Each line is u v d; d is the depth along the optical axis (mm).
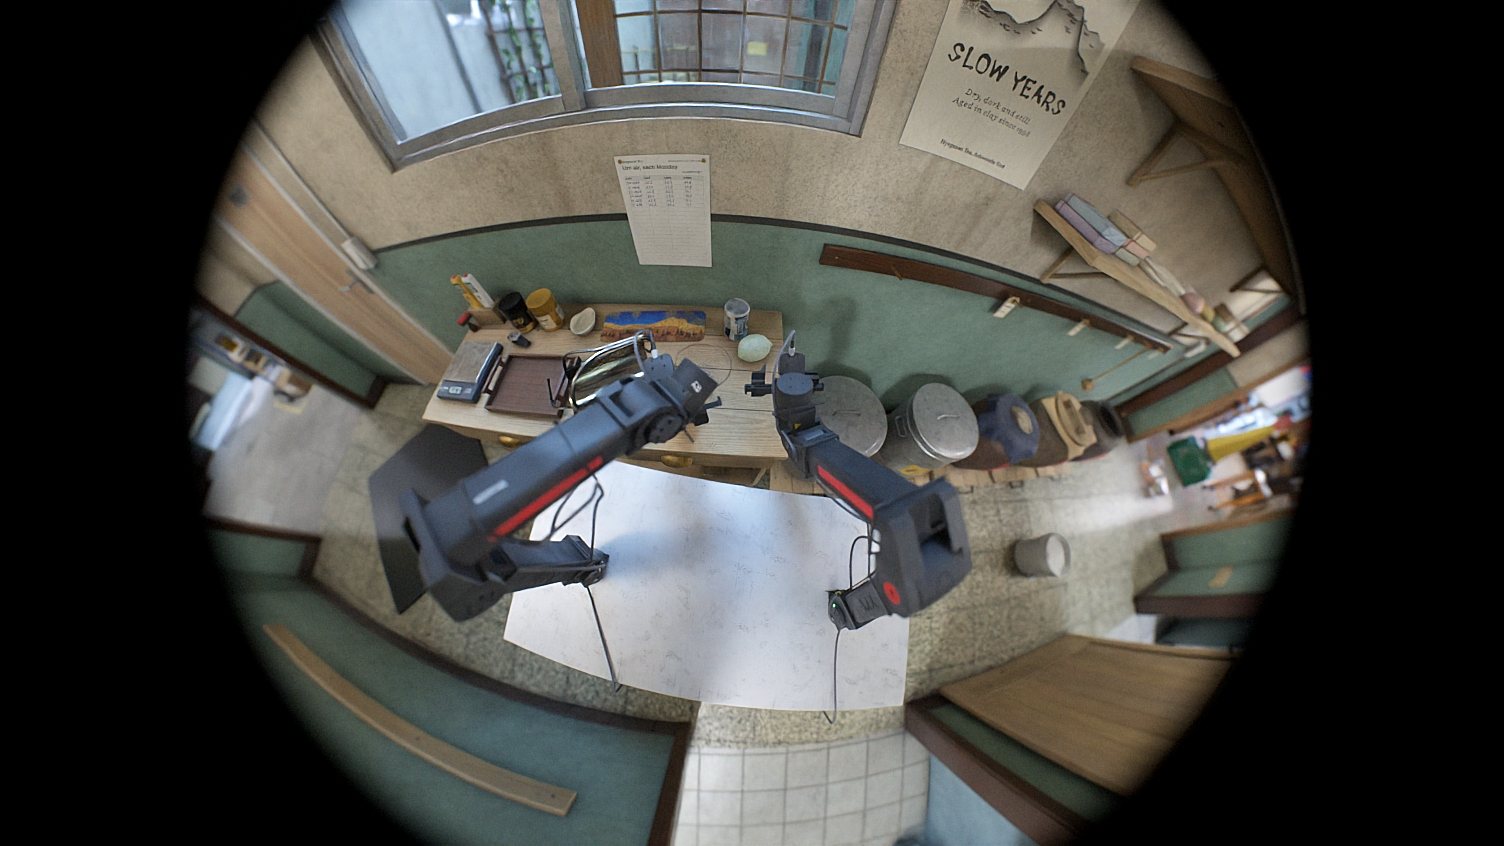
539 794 324
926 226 585
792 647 437
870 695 386
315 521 847
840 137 438
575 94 370
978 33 231
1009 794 282
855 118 415
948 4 209
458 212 517
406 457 1201
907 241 629
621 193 547
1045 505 1385
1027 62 240
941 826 443
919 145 424
